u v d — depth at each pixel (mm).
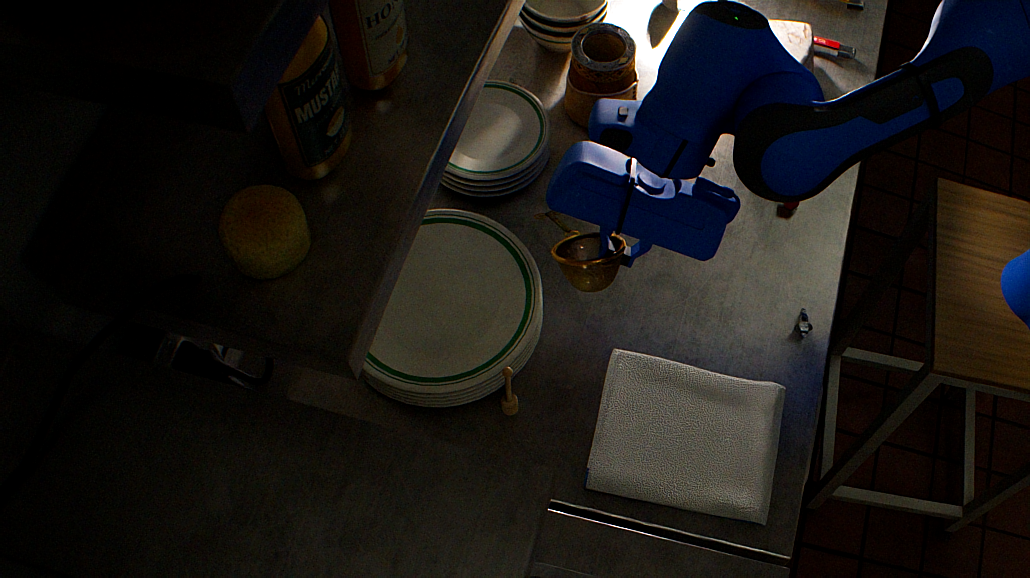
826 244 1260
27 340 550
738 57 801
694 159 880
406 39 675
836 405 2049
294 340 604
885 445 2202
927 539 2145
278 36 371
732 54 797
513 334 1040
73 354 557
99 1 340
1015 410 2326
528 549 599
